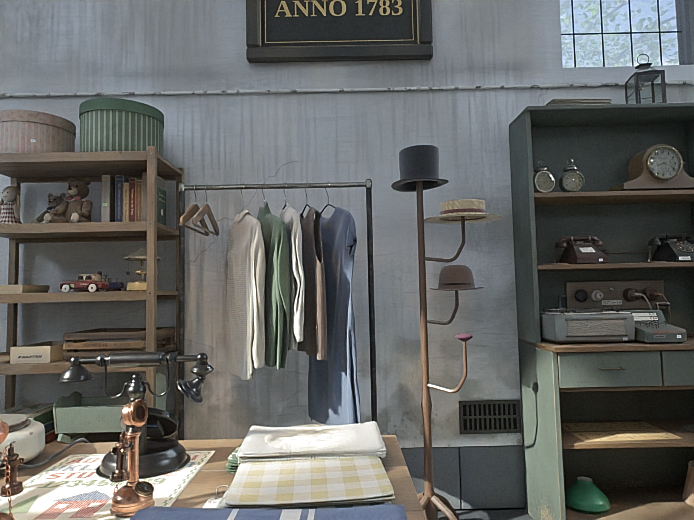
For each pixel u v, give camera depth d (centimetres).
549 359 212.7
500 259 255.7
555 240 253.3
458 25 264.1
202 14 263.6
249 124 259.7
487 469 248.6
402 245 255.9
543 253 252.9
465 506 247.3
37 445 94.0
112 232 232.9
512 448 249.4
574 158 256.3
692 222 254.0
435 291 254.4
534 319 228.4
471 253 255.8
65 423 215.2
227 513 57.4
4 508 74.2
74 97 260.0
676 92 262.3
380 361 251.8
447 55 262.9
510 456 249.1
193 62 261.8
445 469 248.4
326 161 258.6
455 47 263.2
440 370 251.7
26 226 212.1
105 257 254.5
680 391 248.6
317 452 88.5
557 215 254.2
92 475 86.9
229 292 242.4
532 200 231.6
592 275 252.2
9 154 214.1
